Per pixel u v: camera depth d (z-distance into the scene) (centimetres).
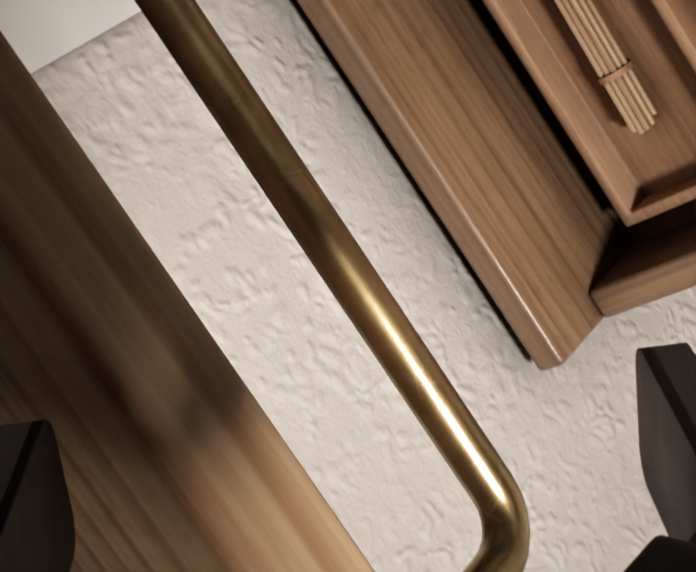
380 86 60.6
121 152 53.9
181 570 21.7
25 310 20.6
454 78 63.6
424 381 27.2
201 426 21.1
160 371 20.9
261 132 26.4
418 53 62.6
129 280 21.0
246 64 59.4
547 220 64.8
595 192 67.9
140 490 21.2
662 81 62.1
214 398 21.4
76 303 20.3
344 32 60.2
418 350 27.2
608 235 67.3
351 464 56.5
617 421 67.7
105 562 23.0
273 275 56.9
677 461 17.4
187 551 21.3
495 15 63.4
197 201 55.5
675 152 63.6
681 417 17.1
